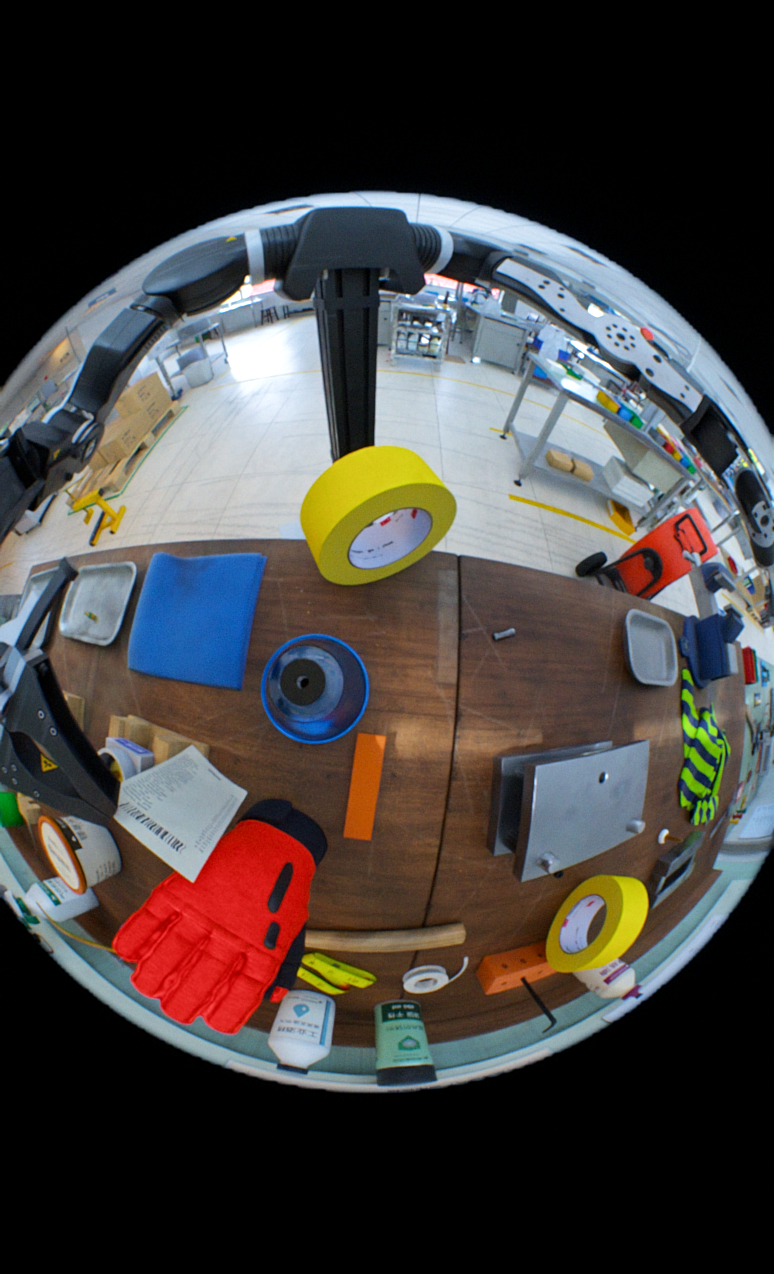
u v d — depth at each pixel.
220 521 1.323
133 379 2.389
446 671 0.269
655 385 0.072
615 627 0.285
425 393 1.713
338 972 0.159
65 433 0.079
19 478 0.054
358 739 0.241
